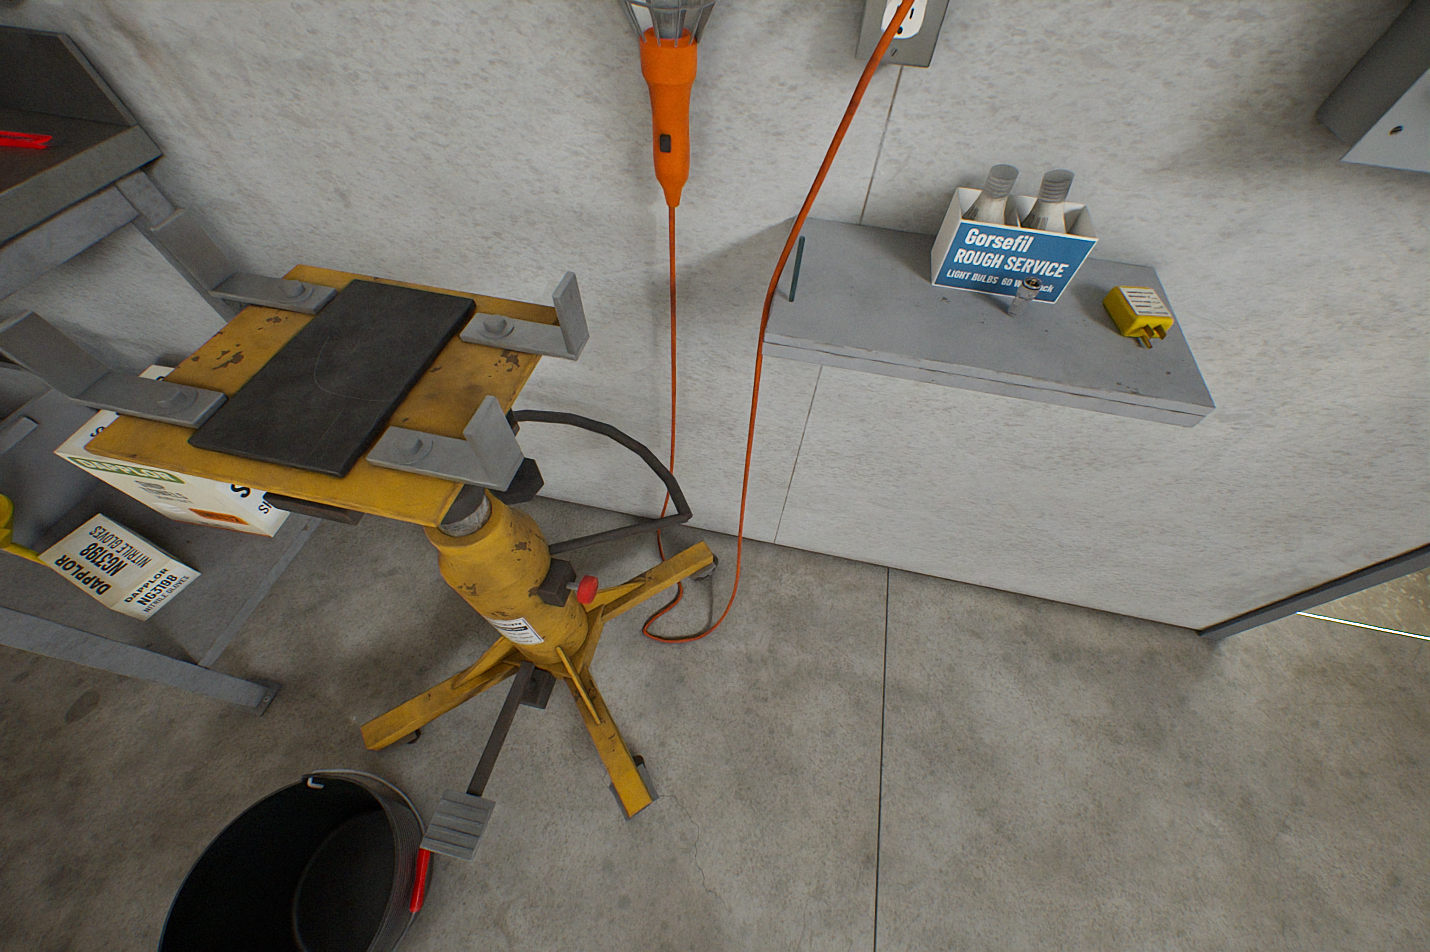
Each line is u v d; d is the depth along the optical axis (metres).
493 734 0.904
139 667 0.888
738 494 1.222
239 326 0.479
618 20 0.526
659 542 1.347
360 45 0.595
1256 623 1.189
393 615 1.256
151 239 0.816
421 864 0.879
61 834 0.996
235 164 0.763
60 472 1.128
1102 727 1.167
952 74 0.506
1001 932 0.961
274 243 0.875
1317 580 1.032
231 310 0.922
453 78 0.603
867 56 0.473
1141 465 0.877
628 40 0.538
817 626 1.276
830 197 0.624
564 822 1.033
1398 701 1.222
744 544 1.397
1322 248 0.561
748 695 1.180
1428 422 0.702
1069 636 1.284
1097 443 0.857
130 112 0.729
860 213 0.632
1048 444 0.882
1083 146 0.531
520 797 1.055
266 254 0.901
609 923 0.949
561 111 0.608
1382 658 1.279
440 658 1.203
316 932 0.925
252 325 0.481
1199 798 1.095
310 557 1.334
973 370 0.505
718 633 1.258
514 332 0.476
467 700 1.043
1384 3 0.413
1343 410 0.714
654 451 1.148
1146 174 0.539
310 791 0.899
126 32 0.639
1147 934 0.966
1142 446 0.842
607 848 1.012
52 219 0.687
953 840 1.038
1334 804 1.097
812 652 1.240
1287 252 0.571
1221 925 0.977
